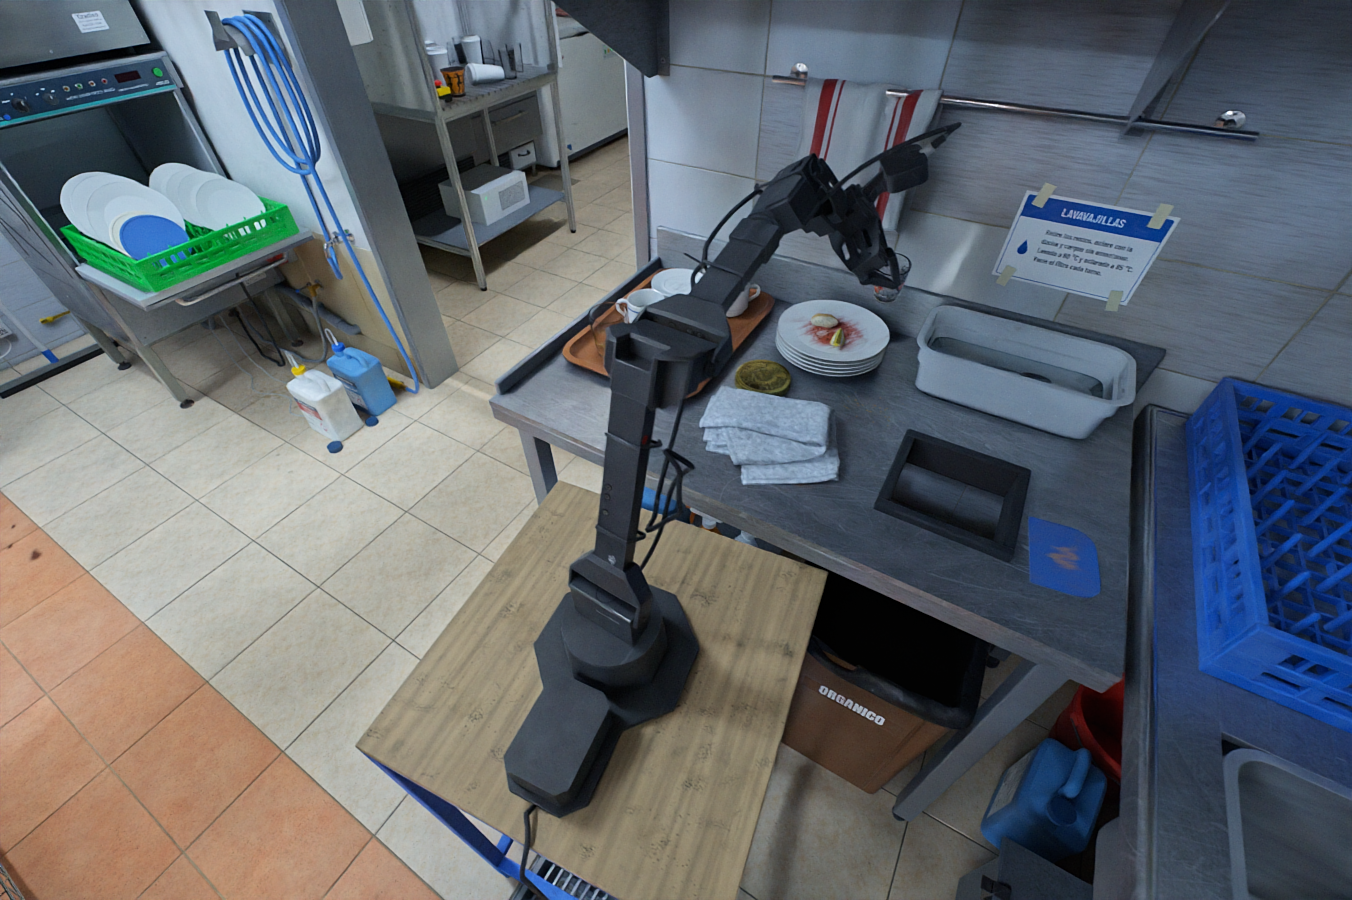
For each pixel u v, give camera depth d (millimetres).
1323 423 869
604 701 665
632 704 706
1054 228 943
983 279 1048
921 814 1319
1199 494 838
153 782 1389
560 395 1053
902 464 899
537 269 3220
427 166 3268
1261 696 651
